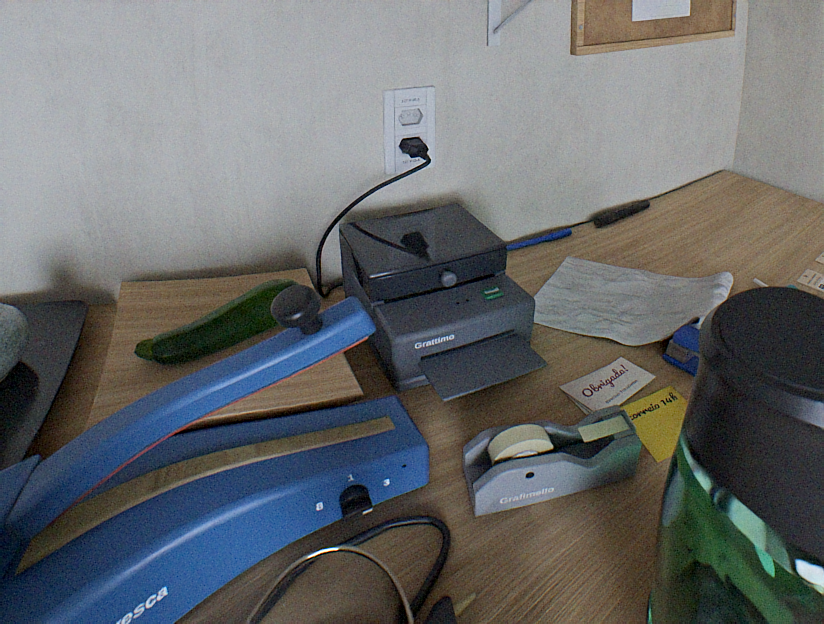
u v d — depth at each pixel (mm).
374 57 700
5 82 496
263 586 266
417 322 484
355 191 699
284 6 646
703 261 685
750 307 206
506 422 411
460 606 251
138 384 360
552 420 408
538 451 327
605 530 291
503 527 296
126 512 262
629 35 871
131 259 570
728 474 167
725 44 1017
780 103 961
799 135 907
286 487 282
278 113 650
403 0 712
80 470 245
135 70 572
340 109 684
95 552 246
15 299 499
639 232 810
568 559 276
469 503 316
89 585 235
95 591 234
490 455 330
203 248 613
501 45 780
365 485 306
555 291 655
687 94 972
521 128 806
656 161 949
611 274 681
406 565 274
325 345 314
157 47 583
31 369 385
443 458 364
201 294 531
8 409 348
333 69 677
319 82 671
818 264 599
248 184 637
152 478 277
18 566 242
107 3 553
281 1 644
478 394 458
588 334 548
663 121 947
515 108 798
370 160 706
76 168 540
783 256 646
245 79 631
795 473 150
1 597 236
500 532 293
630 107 904
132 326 441
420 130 725
